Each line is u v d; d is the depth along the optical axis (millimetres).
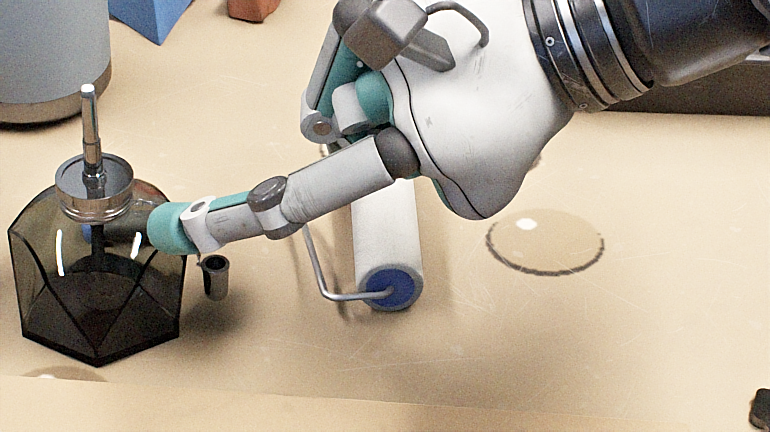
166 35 1006
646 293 861
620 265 875
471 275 867
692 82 951
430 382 813
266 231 734
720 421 800
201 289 855
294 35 1012
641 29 700
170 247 759
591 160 935
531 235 890
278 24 1019
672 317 849
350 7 730
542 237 889
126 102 962
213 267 836
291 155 932
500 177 736
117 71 982
